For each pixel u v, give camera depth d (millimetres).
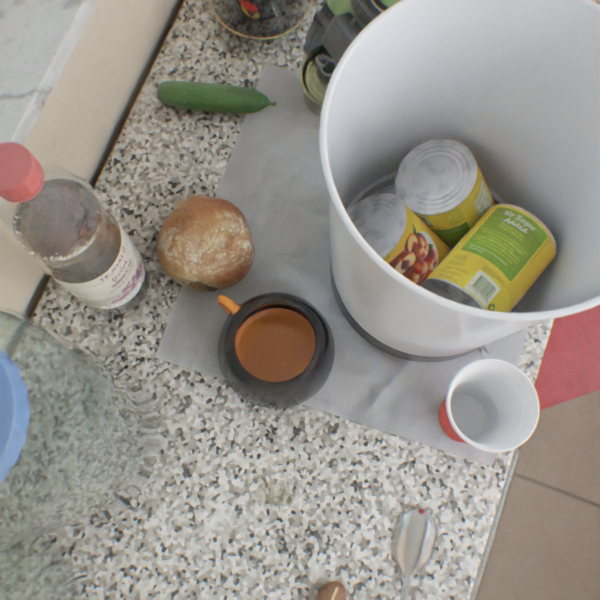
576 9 480
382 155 675
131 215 757
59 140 681
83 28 592
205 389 713
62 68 583
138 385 714
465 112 627
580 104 545
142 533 680
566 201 616
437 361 709
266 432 703
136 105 788
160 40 827
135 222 756
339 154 569
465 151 631
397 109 605
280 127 780
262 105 768
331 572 672
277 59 802
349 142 583
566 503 1514
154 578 671
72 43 584
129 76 781
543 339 724
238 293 736
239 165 770
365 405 708
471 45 540
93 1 592
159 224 755
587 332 1588
